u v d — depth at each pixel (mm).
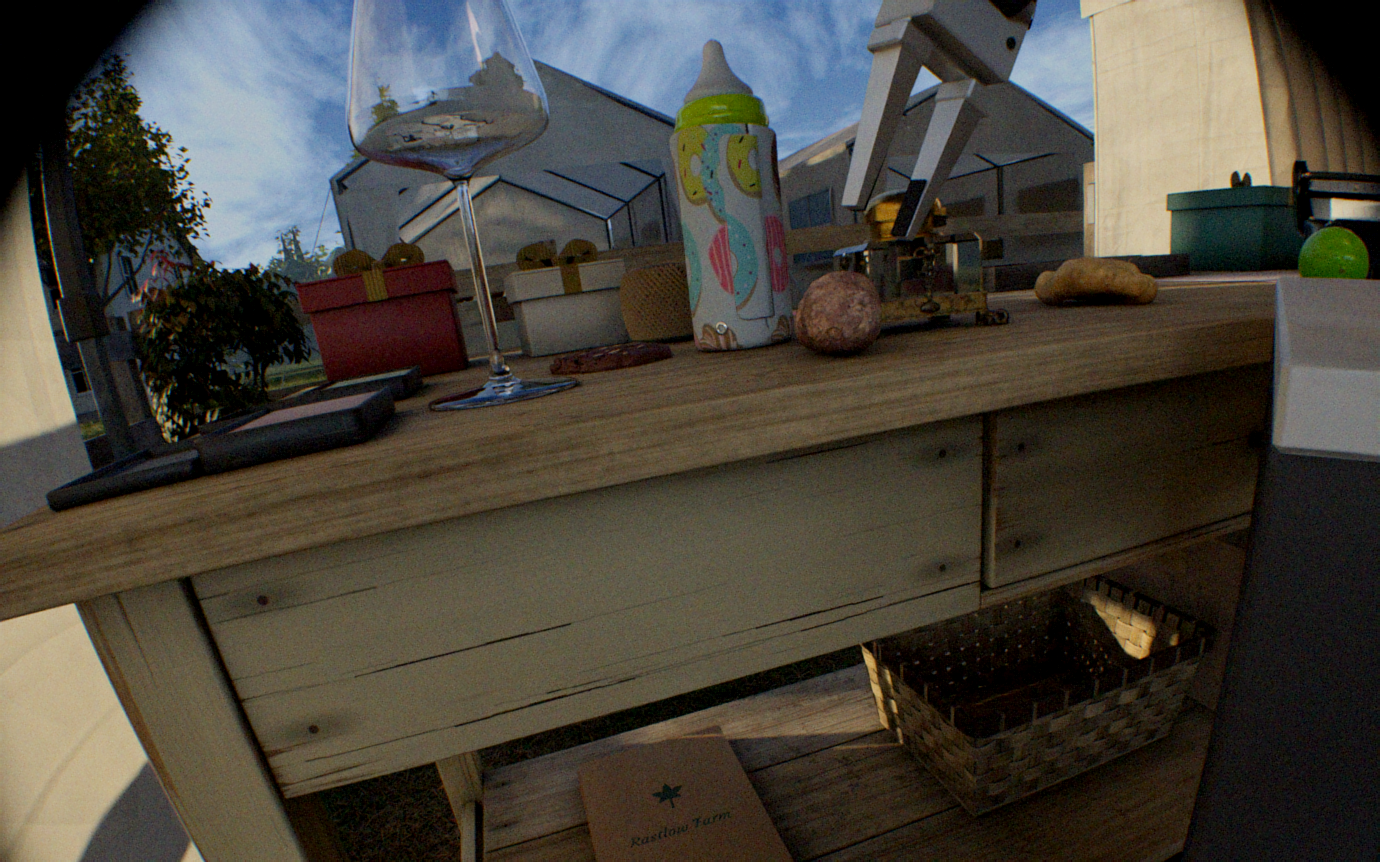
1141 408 397
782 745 950
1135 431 401
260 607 287
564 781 934
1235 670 121
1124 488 412
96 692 740
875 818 801
